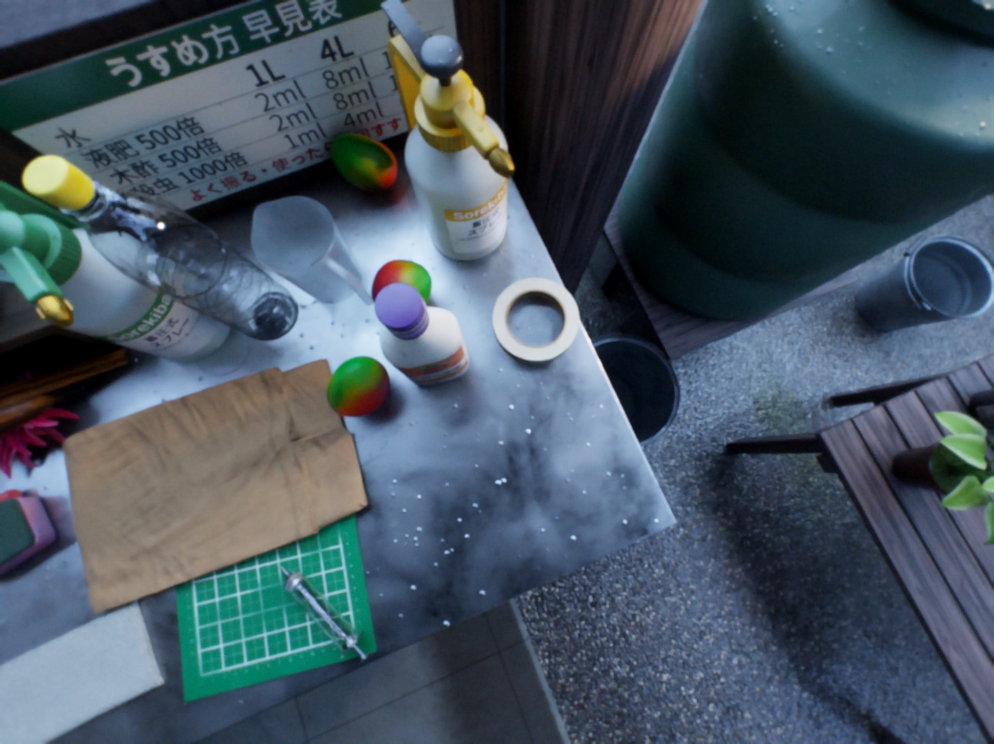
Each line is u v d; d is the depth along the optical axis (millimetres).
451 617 493
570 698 1224
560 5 433
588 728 1209
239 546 497
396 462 529
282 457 513
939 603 853
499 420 539
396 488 522
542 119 582
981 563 868
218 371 552
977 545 875
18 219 345
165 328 465
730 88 570
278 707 1220
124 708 474
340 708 1220
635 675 1236
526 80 550
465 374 551
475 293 574
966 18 418
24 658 481
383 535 511
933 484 807
